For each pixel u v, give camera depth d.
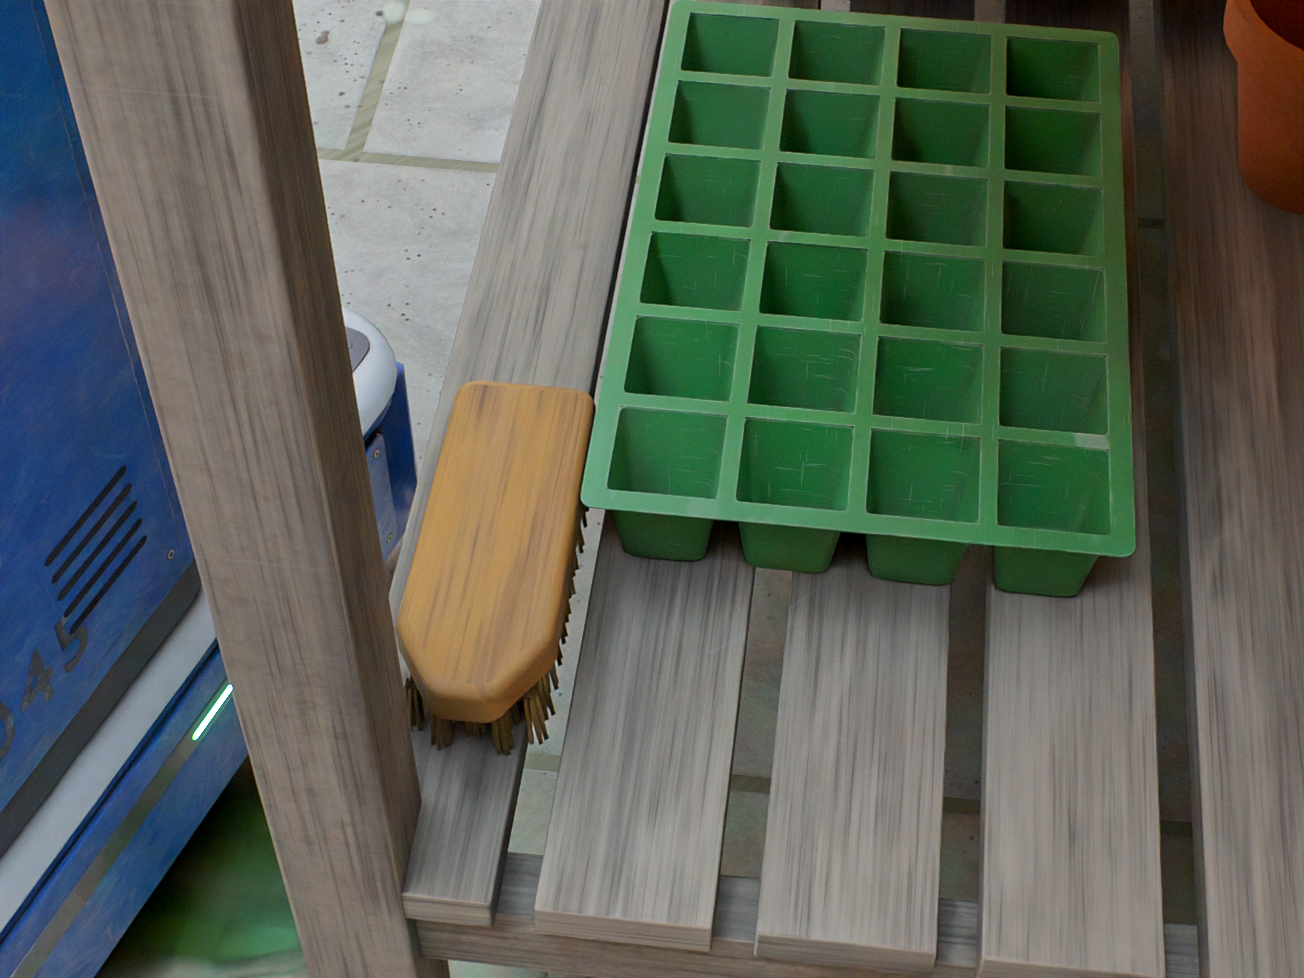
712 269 0.950
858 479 0.845
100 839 0.903
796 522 0.831
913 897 0.780
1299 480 0.911
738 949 0.797
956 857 1.064
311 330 0.569
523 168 1.041
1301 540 0.889
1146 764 0.817
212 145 0.502
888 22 1.035
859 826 0.800
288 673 0.673
